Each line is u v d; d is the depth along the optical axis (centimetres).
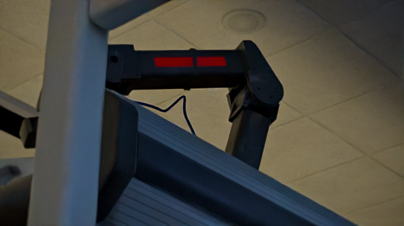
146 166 93.8
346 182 641.5
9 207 107.0
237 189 102.8
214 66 167.8
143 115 99.1
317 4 481.3
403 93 548.6
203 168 99.7
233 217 102.2
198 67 166.6
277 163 620.8
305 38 506.7
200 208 100.5
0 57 525.1
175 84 167.1
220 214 101.3
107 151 91.0
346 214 682.4
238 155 161.7
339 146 601.0
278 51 516.8
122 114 92.4
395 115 568.8
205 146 105.5
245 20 491.8
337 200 664.1
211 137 594.6
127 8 73.3
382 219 688.2
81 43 73.9
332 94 550.8
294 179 640.3
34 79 542.9
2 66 532.4
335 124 578.6
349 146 600.7
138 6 73.1
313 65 526.5
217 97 555.5
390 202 665.2
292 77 536.8
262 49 514.6
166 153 96.2
